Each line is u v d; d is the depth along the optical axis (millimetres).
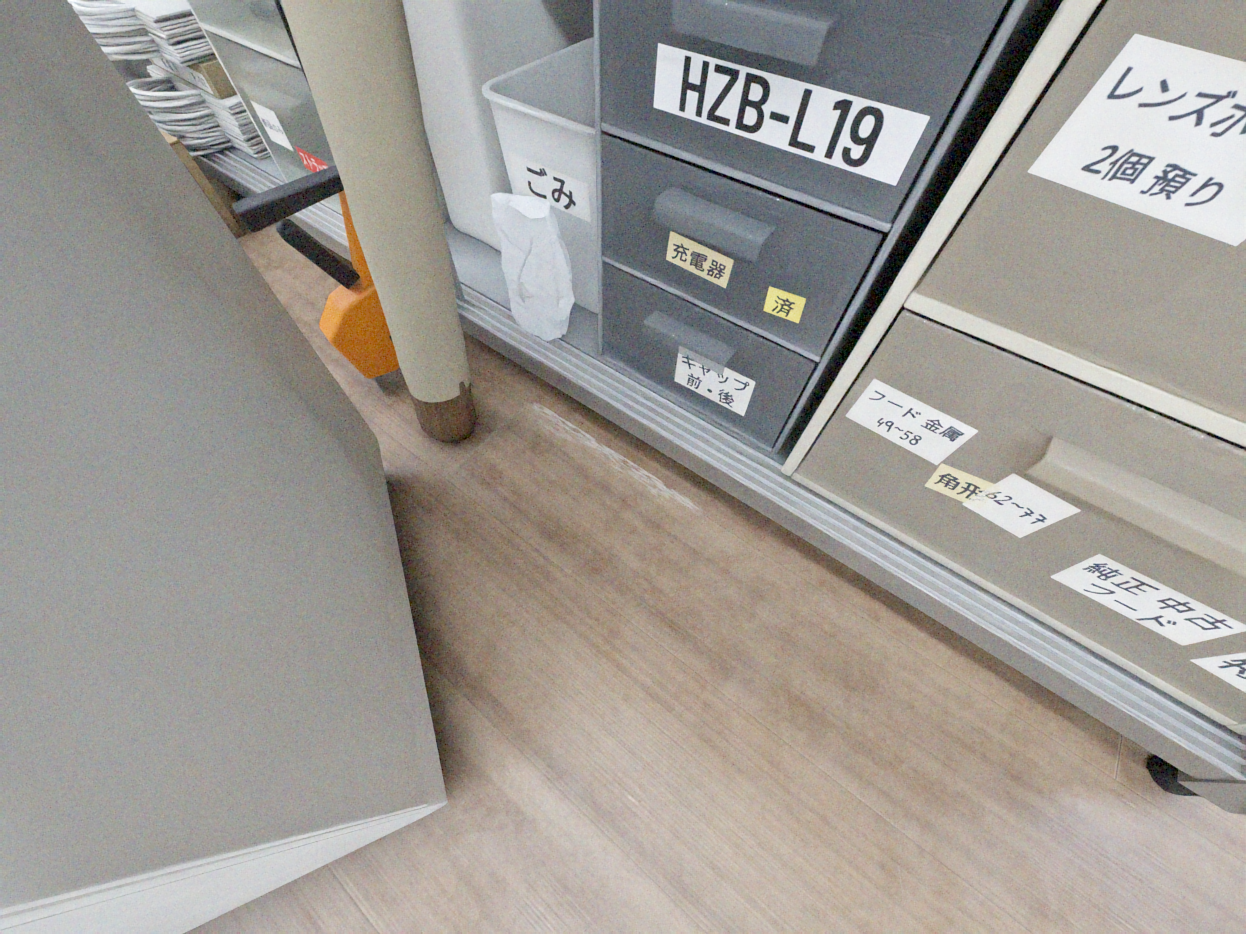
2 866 92
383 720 285
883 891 368
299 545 257
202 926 353
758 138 294
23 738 103
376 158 339
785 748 420
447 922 356
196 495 188
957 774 410
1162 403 247
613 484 567
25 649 109
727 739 423
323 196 454
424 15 484
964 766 413
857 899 365
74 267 166
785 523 478
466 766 410
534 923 356
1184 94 178
